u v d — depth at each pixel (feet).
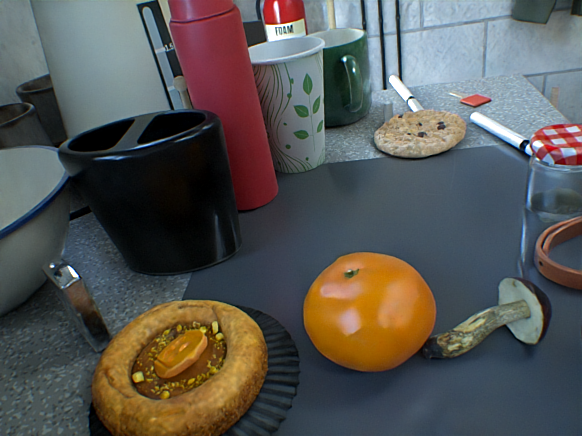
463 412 0.743
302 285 1.051
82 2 1.277
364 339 0.743
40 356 1.004
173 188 1.001
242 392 0.778
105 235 1.374
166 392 0.782
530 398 0.743
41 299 1.170
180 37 1.103
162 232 1.065
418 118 1.567
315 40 1.419
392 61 5.896
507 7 5.450
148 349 0.893
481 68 5.858
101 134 1.121
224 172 1.055
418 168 1.393
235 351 0.821
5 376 0.972
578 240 1.025
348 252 1.121
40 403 0.899
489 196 1.217
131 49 1.351
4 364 1.002
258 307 1.016
